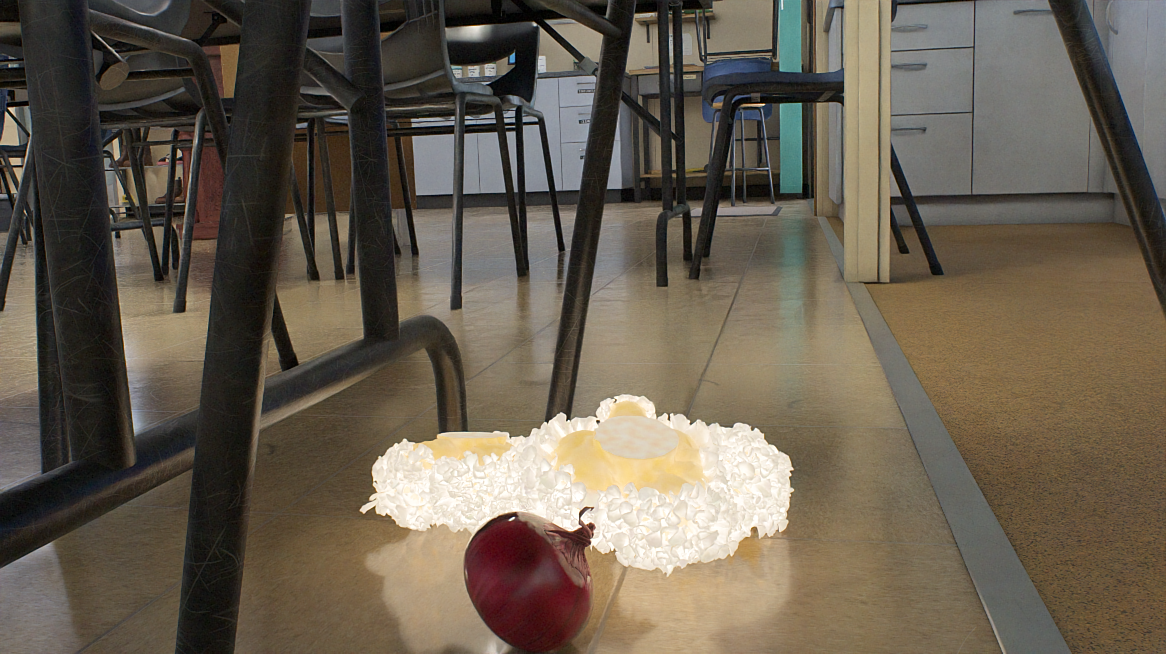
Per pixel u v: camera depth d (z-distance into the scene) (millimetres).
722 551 547
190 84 2076
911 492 772
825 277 2157
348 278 2513
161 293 2343
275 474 882
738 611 580
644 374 1242
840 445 905
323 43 3062
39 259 811
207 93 1138
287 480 864
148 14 1048
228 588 344
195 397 1206
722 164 2639
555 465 580
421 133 2610
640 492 537
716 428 729
